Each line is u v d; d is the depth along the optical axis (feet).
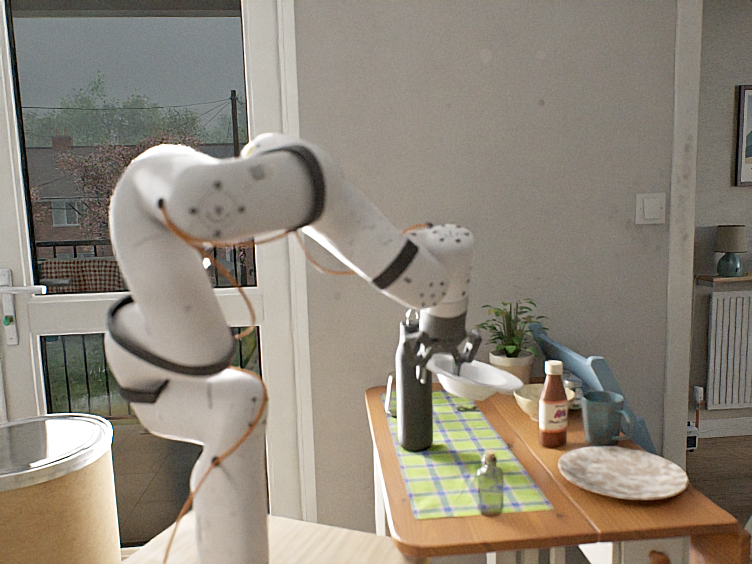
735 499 8.056
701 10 5.295
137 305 2.442
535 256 5.485
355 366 5.465
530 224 5.445
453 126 5.275
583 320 5.604
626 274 5.583
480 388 3.435
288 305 5.908
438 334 3.175
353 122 5.195
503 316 5.096
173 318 2.187
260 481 2.585
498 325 5.117
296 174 2.045
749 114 9.530
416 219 5.348
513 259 5.470
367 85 5.167
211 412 2.431
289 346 5.960
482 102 5.269
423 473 3.621
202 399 2.459
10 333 5.679
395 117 5.221
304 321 5.869
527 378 5.045
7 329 5.672
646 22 5.311
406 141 5.255
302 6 5.040
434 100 5.233
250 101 5.666
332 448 5.543
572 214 5.468
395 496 3.354
